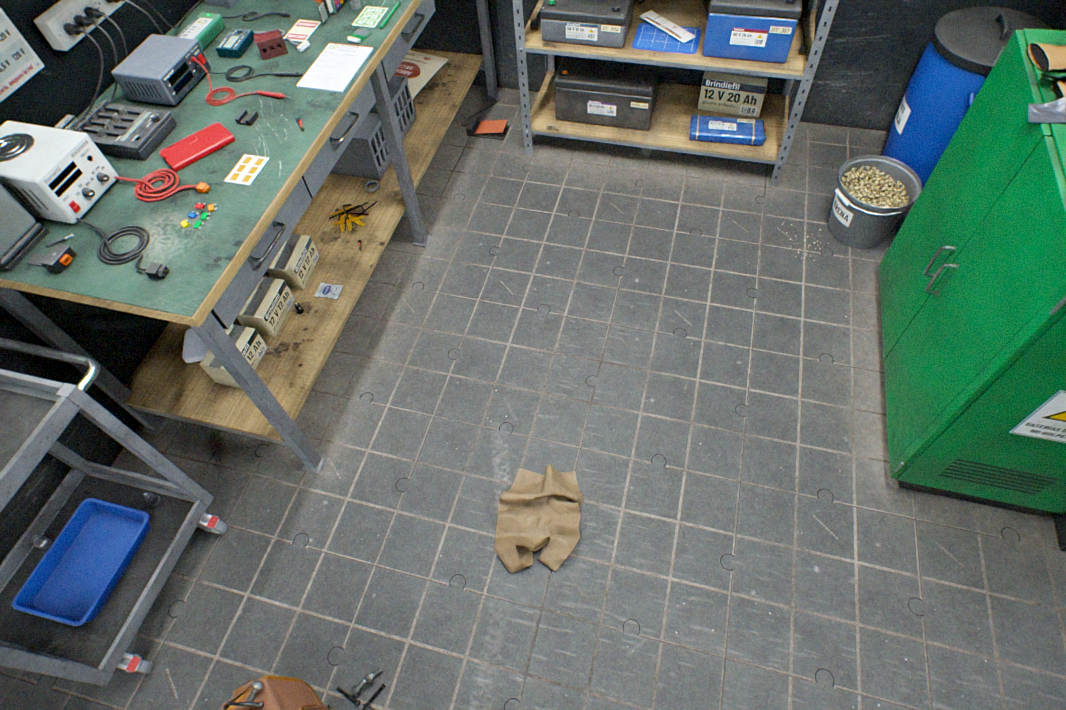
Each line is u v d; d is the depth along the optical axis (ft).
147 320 7.001
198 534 6.386
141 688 5.612
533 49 8.136
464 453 6.774
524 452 6.755
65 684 5.663
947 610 5.692
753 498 6.355
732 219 8.556
